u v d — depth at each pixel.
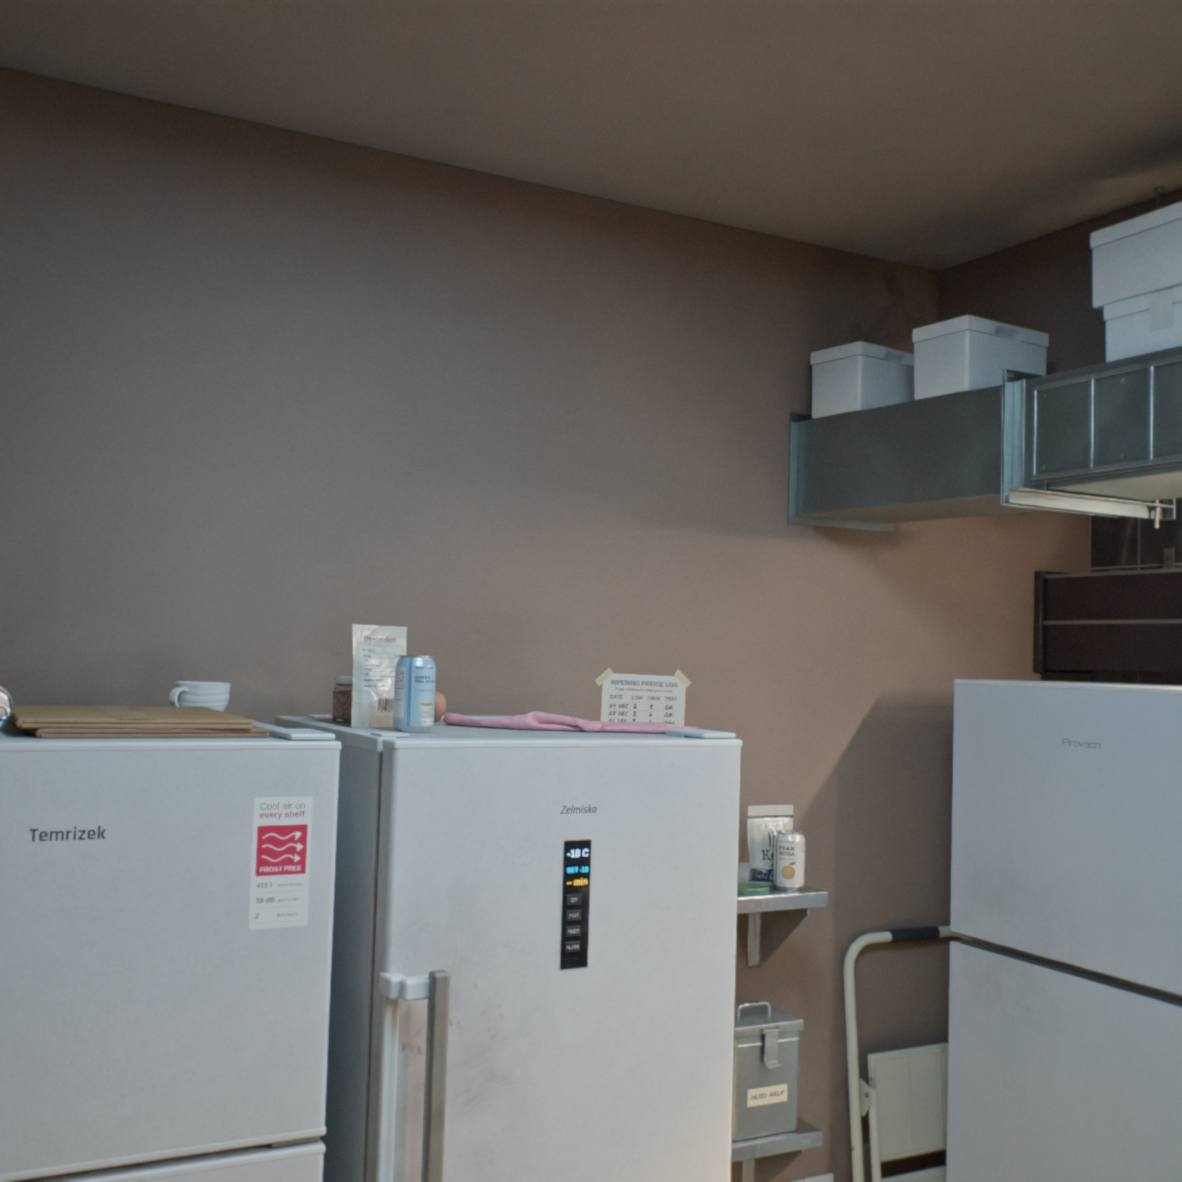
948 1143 2.932
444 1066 1.823
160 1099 1.691
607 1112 2.008
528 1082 1.948
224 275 2.461
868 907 3.135
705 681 2.937
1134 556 3.403
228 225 2.467
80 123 2.348
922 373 2.776
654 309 2.906
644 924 2.050
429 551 2.636
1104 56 2.124
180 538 2.407
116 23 2.116
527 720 2.236
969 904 2.914
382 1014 1.842
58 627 2.304
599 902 2.014
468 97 2.356
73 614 2.316
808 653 3.075
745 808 2.977
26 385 2.292
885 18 2.021
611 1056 2.015
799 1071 3.024
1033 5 1.968
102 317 2.355
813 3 1.982
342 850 2.048
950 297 3.268
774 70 2.211
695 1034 2.087
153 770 1.700
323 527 2.535
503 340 2.729
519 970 1.947
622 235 2.873
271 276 2.503
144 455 2.382
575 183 2.769
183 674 2.402
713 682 2.947
